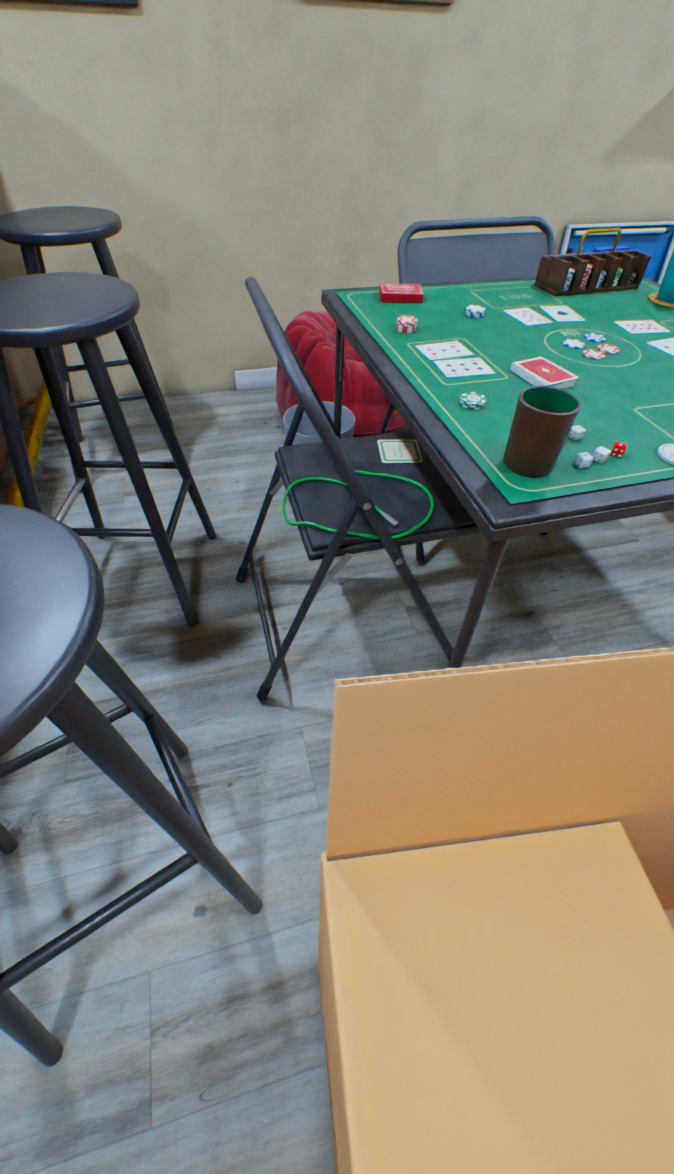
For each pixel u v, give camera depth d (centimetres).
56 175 166.1
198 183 177.0
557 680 24.8
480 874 41.3
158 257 189.0
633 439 73.6
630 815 44.9
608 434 74.4
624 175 211.6
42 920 89.6
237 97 164.4
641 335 102.2
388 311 107.9
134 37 149.6
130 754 52.0
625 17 175.9
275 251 197.7
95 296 96.8
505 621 140.4
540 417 60.1
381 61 167.4
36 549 47.7
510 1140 31.2
